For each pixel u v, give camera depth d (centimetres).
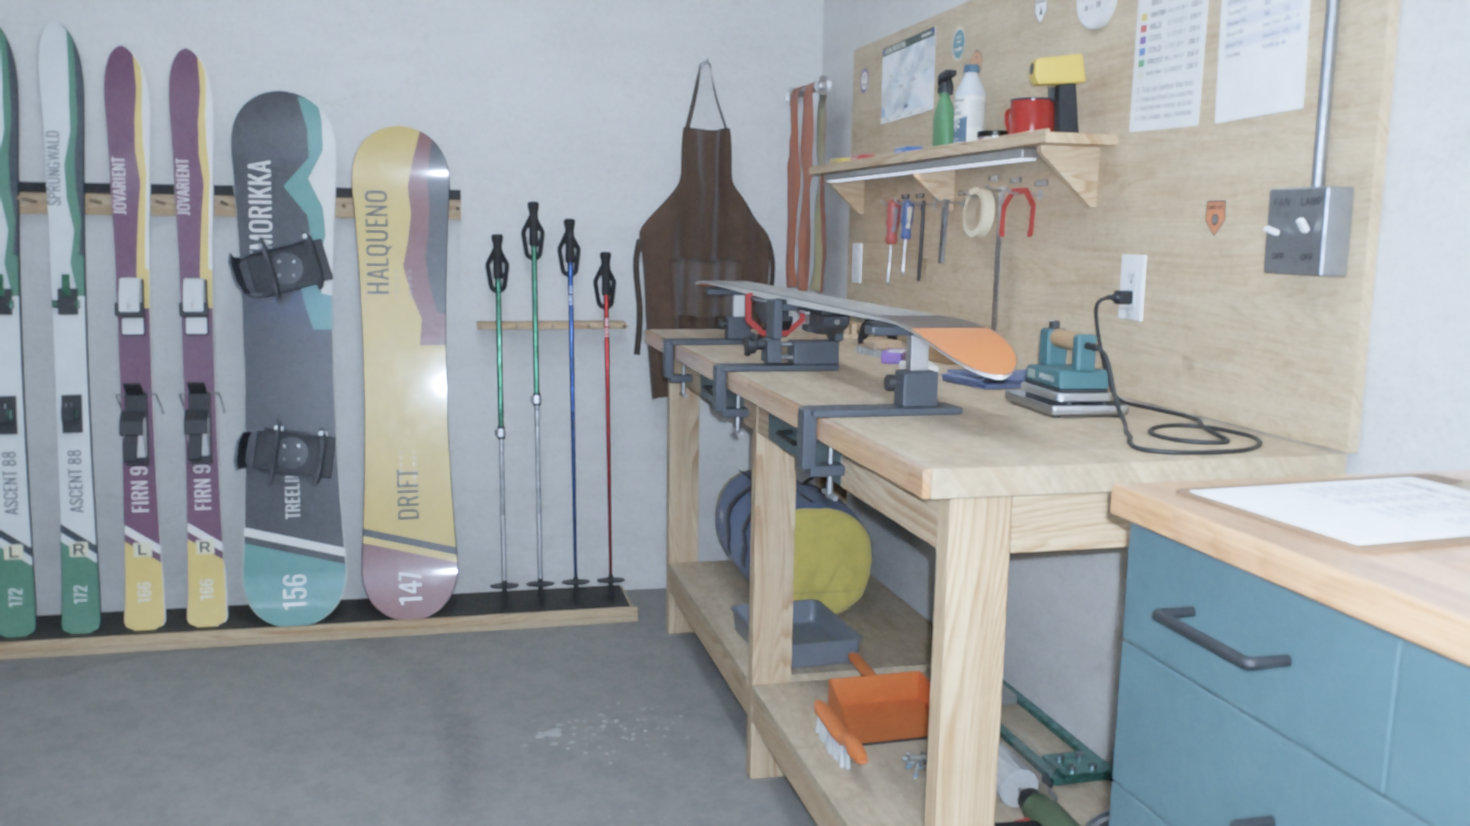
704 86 378.6
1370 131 156.4
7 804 244.4
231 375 358.9
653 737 283.0
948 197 284.4
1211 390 190.6
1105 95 218.9
